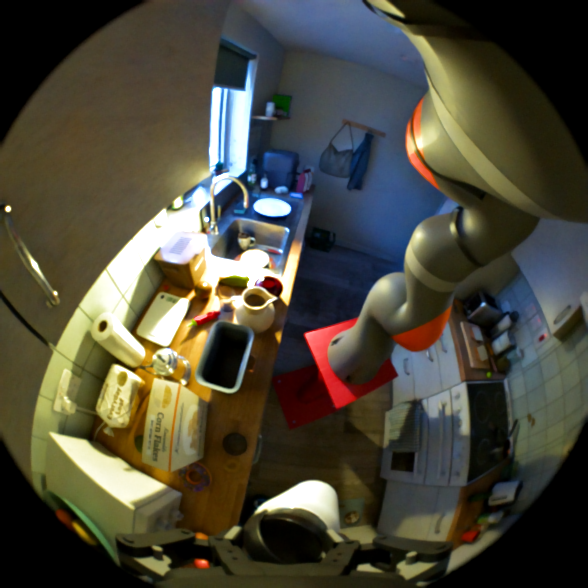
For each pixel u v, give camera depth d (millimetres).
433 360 1054
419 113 107
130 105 124
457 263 237
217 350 607
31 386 63
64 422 227
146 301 718
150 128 186
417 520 414
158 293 776
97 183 145
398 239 2460
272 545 61
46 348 103
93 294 415
